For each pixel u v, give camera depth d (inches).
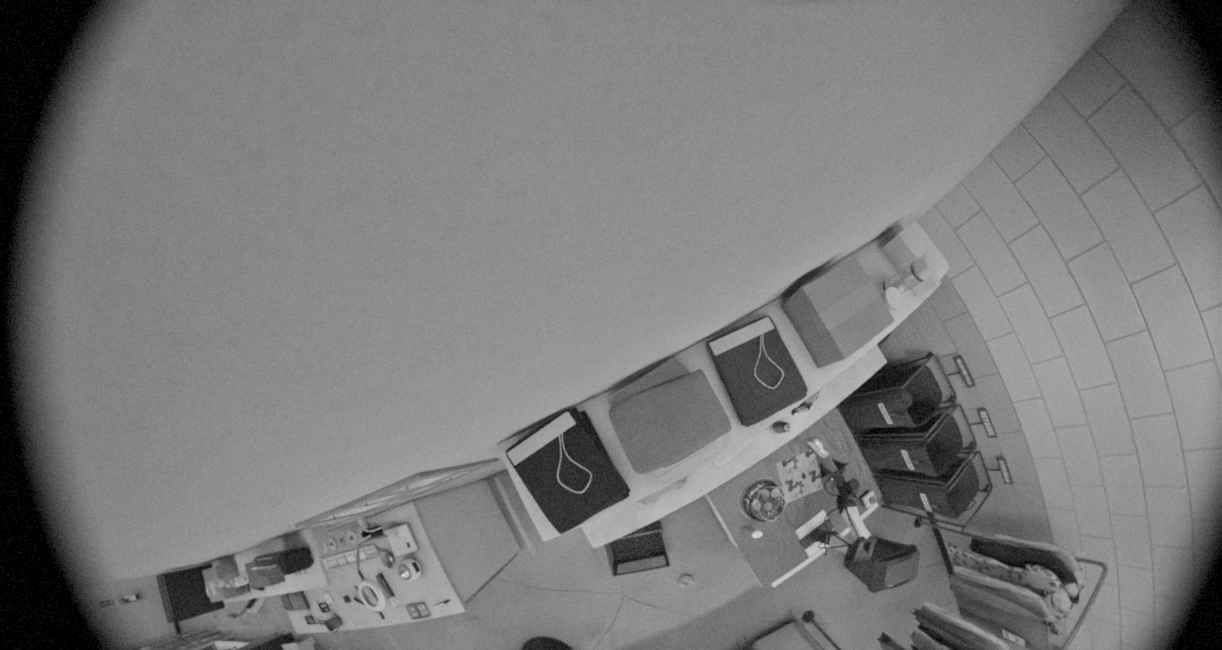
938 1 3.44
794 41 4.16
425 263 5.13
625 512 46.72
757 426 28.11
